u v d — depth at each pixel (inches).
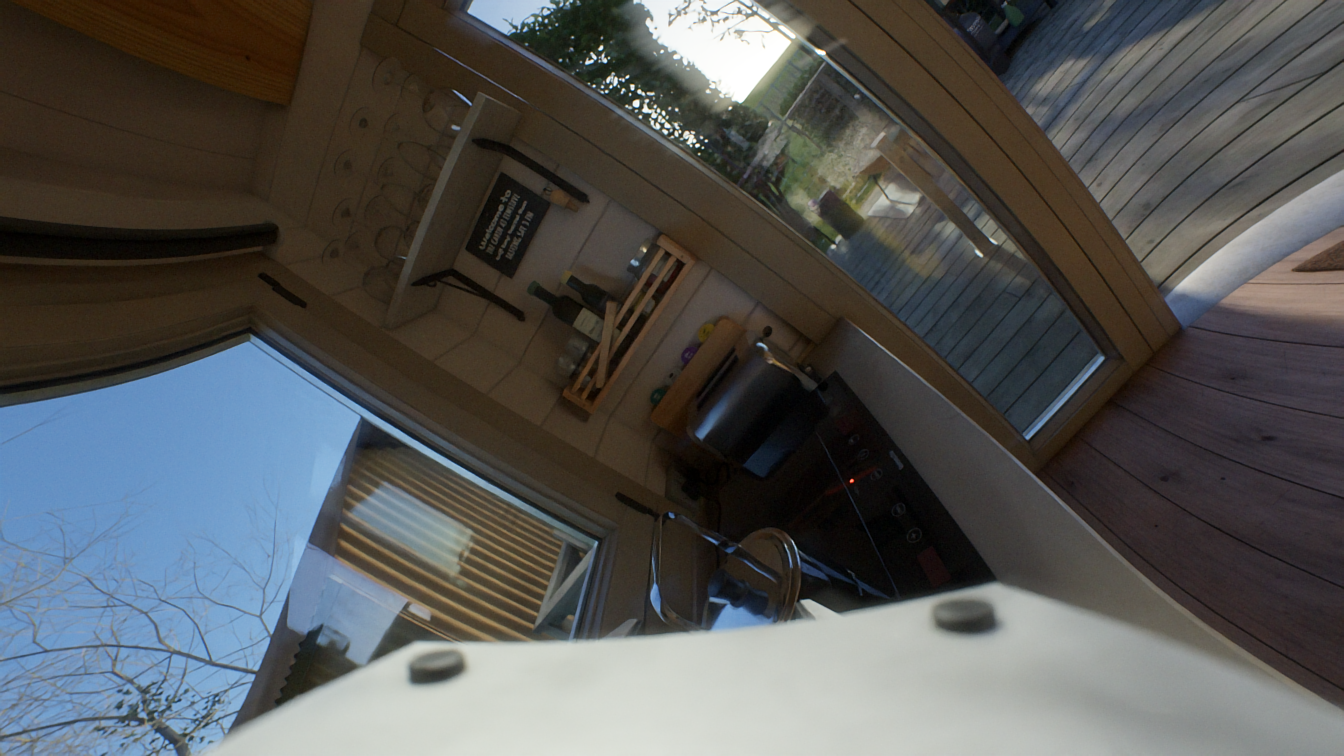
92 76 24.45
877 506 19.77
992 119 31.07
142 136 27.00
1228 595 26.80
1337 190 34.17
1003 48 100.15
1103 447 40.33
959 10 133.65
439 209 30.37
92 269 19.75
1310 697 7.78
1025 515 15.05
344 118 33.07
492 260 38.64
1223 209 39.70
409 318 36.55
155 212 26.19
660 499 38.29
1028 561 13.96
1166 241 43.22
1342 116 37.36
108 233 18.56
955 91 30.40
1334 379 28.48
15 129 23.90
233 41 25.83
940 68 29.71
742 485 33.19
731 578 17.86
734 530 30.38
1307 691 7.84
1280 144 39.29
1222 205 39.98
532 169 33.82
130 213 24.83
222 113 29.82
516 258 38.45
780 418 35.56
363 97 32.33
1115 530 35.24
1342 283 30.93
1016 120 30.87
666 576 30.97
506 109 29.94
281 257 31.88
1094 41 73.25
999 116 30.89
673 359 42.86
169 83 26.60
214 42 25.04
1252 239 36.22
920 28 28.48
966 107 30.87
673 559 32.93
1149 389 38.22
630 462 41.50
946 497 19.12
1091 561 11.91
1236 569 27.09
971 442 19.43
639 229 37.53
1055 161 32.00
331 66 31.01
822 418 28.48
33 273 18.15
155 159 28.12
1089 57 72.11
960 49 28.88
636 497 36.46
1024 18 97.65
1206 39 53.01
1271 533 26.78
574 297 40.43
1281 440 28.55
